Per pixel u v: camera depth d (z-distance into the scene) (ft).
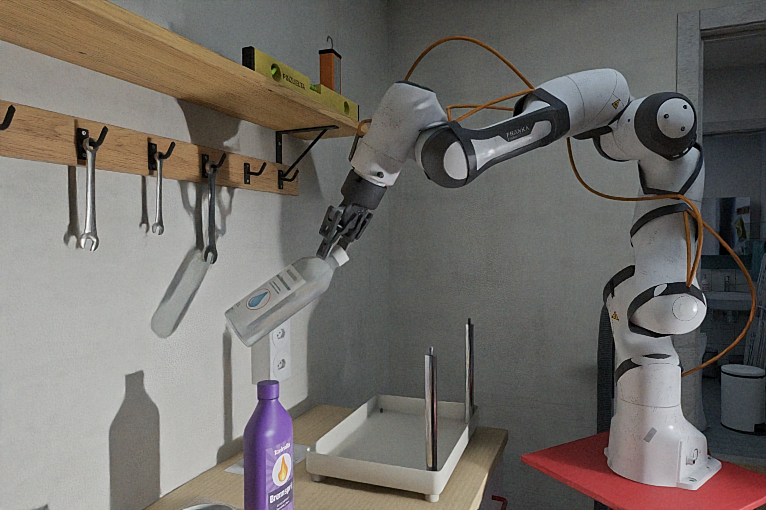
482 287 6.143
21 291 2.394
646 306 2.954
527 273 5.935
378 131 2.894
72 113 2.620
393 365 6.624
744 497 2.925
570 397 5.794
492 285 6.096
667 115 2.831
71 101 2.615
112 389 2.846
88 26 2.149
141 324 3.024
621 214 5.533
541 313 5.888
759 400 11.736
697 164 3.033
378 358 6.299
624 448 3.210
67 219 2.599
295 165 4.239
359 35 5.743
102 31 2.202
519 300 5.980
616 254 5.564
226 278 3.713
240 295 3.860
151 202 3.086
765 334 13.603
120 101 2.882
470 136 2.705
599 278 5.638
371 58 6.049
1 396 2.316
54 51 2.431
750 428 11.757
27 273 2.418
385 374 6.510
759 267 15.356
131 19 2.168
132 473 2.972
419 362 6.484
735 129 10.066
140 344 3.019
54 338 2.541
